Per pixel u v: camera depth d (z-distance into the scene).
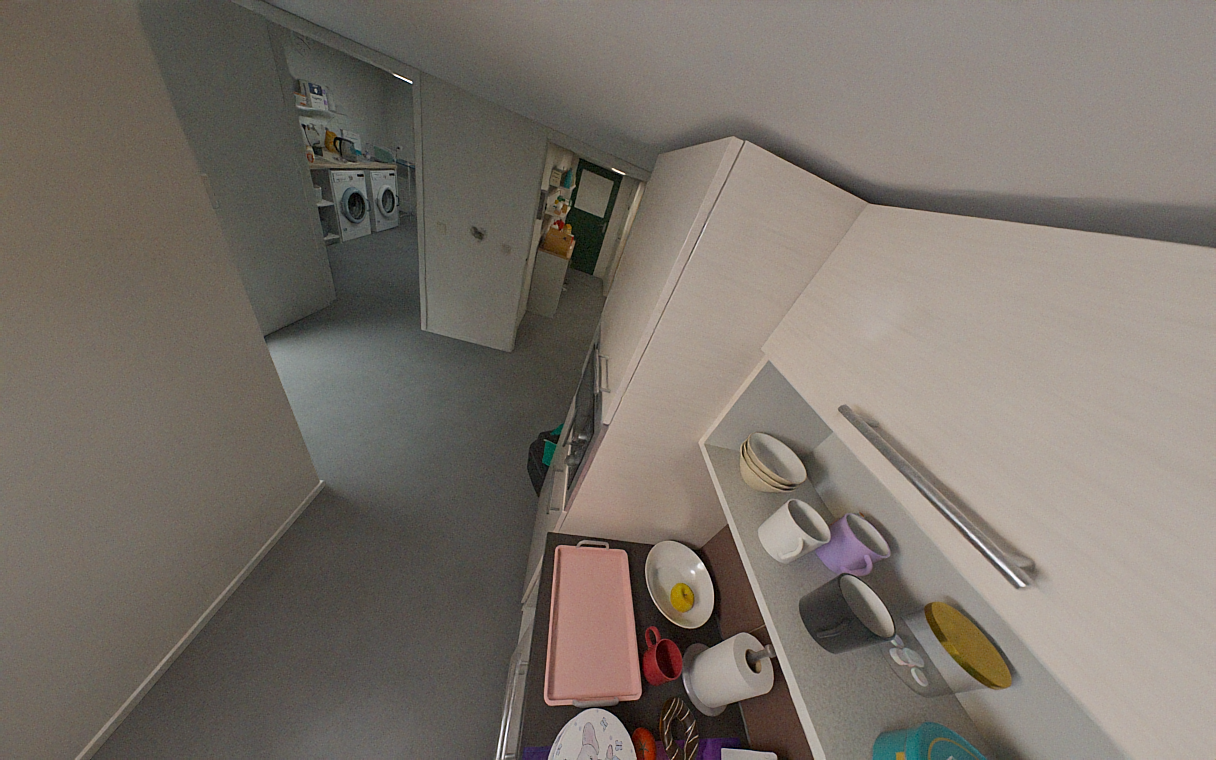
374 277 3.498
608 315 1.043
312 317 2.637
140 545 0.880
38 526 0.678
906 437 0.335
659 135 0.750
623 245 5.209
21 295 0.582
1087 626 0.209
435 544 1.600
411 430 2.088
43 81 0.549
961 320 0.315
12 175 0.542
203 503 1.029
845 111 0.276
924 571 0.527
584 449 0.857
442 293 2.818
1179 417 0.196
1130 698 0.189
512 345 3.220
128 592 0.880
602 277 6.597
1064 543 0.225
